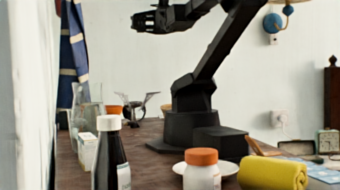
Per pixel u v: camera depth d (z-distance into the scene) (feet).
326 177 2.161
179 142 3.223
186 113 3.226
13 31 1.223
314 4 7.411
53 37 6.431
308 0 6.835
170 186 2.345
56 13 5.936
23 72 1.256
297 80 7.454
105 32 6.604
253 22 7.173
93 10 6.538
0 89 1.221
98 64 6.617
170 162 2.877
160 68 6.854
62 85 5.171
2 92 1.223
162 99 6.902
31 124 1.432
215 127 3.131
